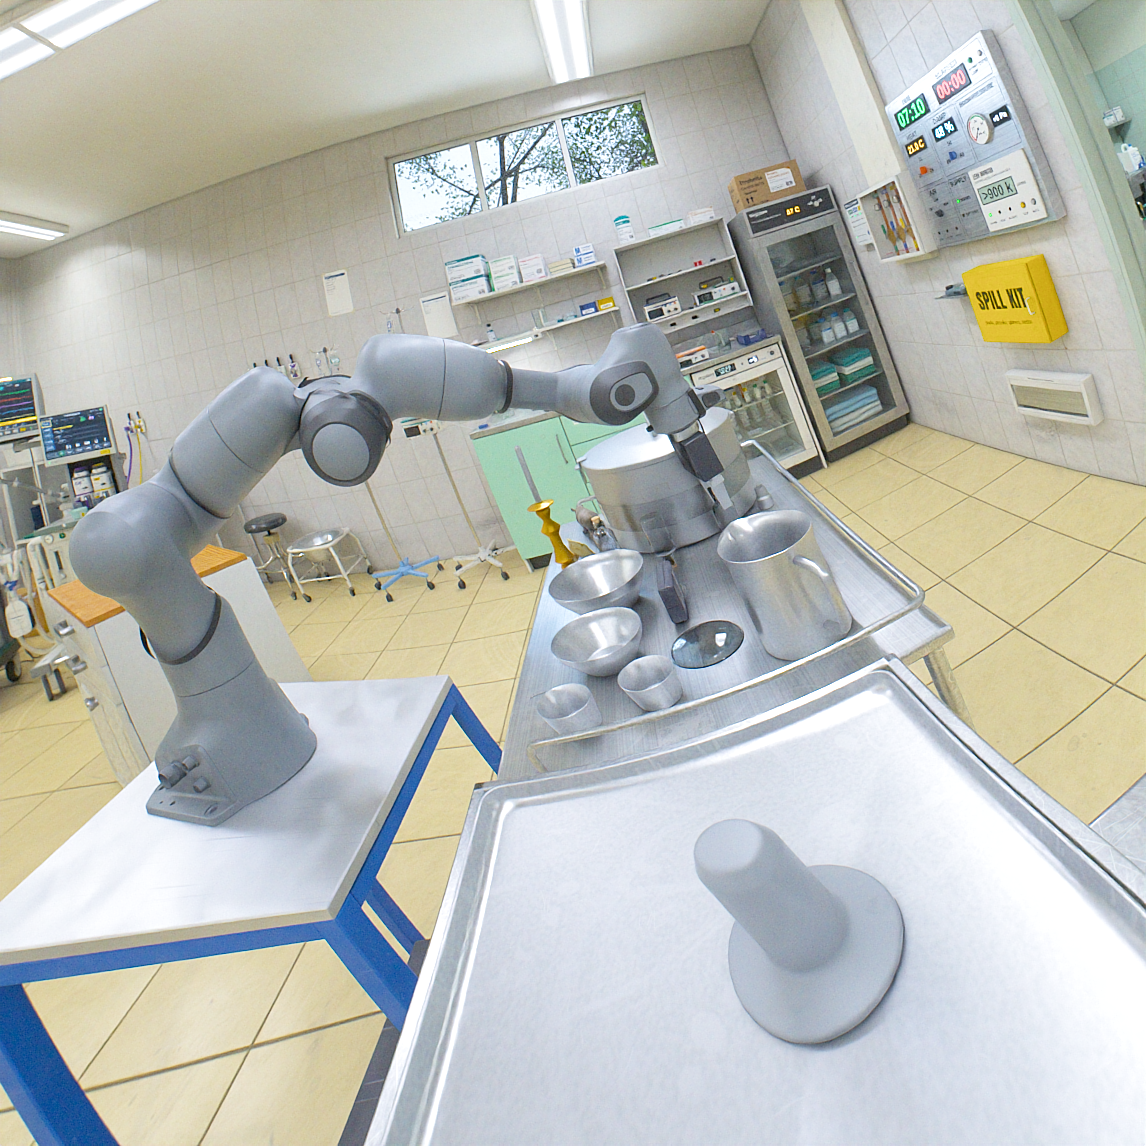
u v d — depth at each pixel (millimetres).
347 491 2380
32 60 758
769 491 953
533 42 3011
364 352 495
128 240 2073
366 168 3059
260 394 375
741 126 4037
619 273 3225
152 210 2239
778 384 3207
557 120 3663
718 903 108
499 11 2571
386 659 1280
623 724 309
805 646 435
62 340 1532
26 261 1479
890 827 153
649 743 316
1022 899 84
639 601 622
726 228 3523
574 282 3351
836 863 132
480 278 2969
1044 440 2074
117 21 1006
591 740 318
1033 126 1802
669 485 812
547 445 2509
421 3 2208
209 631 208
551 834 152
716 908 105
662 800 195
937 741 219
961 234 2249
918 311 2863
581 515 908
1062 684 847
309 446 371
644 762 228
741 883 85
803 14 3247
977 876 105
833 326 3398
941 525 1913
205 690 167
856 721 263
